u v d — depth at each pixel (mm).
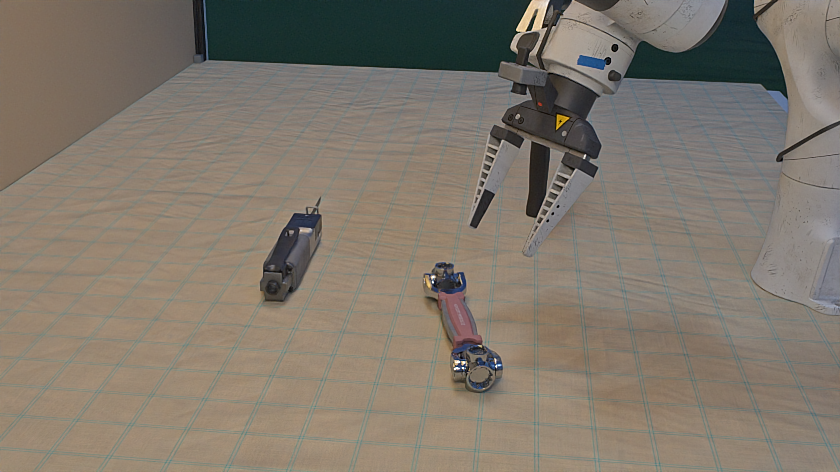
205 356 1061
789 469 892
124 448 901
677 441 929
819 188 1176
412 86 2213
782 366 1066
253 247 1340
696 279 1273
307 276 1257
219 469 874
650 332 1134
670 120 1990
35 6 1600
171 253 1316
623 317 1168
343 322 1141
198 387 1002
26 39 1577
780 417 972
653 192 1583
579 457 902
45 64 1644
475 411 971
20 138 1576
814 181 1177
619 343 1107
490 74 2340
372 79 2268
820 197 1179
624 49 1050
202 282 1234
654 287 1247
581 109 1065
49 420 940
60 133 1713
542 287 1241
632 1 946
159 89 2140
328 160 1702
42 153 1652
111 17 1897
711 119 2004
